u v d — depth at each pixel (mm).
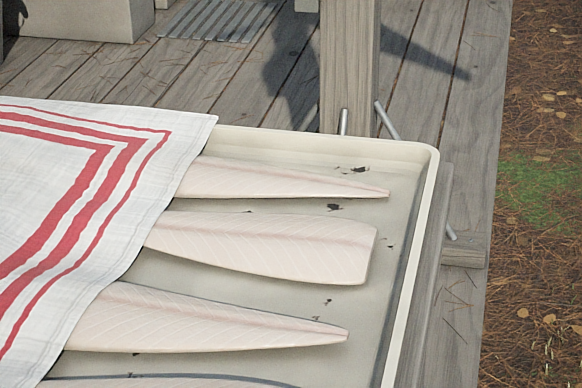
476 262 1798
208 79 2573
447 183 724
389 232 663
